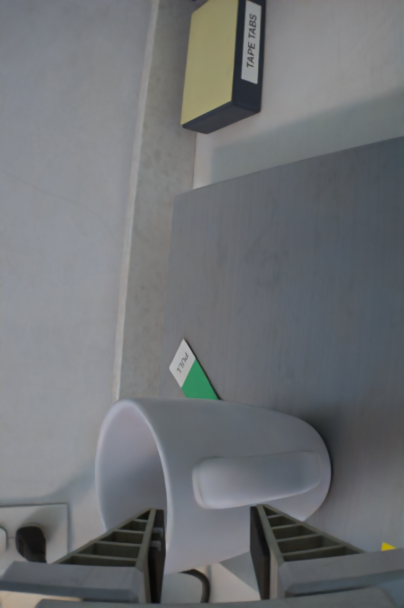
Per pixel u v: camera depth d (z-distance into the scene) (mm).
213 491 177
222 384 347
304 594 85
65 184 459
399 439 221
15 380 443
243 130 429
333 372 262
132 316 470
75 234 467
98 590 86
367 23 307
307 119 359
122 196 489
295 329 289
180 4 479
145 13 489
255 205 329
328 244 271
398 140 231
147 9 490
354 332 251
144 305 476
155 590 113
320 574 89
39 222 449
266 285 315
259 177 327
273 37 398
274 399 300
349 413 249
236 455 214
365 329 245
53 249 457
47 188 451
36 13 430
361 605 73
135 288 471
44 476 458
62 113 453
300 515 237
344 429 251
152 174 474
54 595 84
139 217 469
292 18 377
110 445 258
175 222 421
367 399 240
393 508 218
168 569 199
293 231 296
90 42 461
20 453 446
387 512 221
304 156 361
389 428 227
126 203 492
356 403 246
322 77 346
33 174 443
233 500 173
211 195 376
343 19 327
